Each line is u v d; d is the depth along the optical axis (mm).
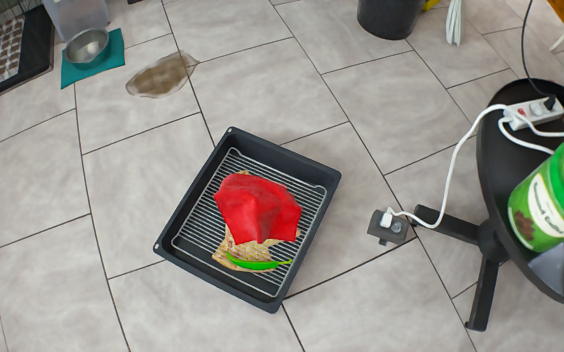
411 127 1313
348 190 1182
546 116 705
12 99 1312
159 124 1271
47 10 1288
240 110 1312
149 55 1434
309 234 1013
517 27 1706
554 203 480
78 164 1180
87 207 1107
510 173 659
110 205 1116
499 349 928
